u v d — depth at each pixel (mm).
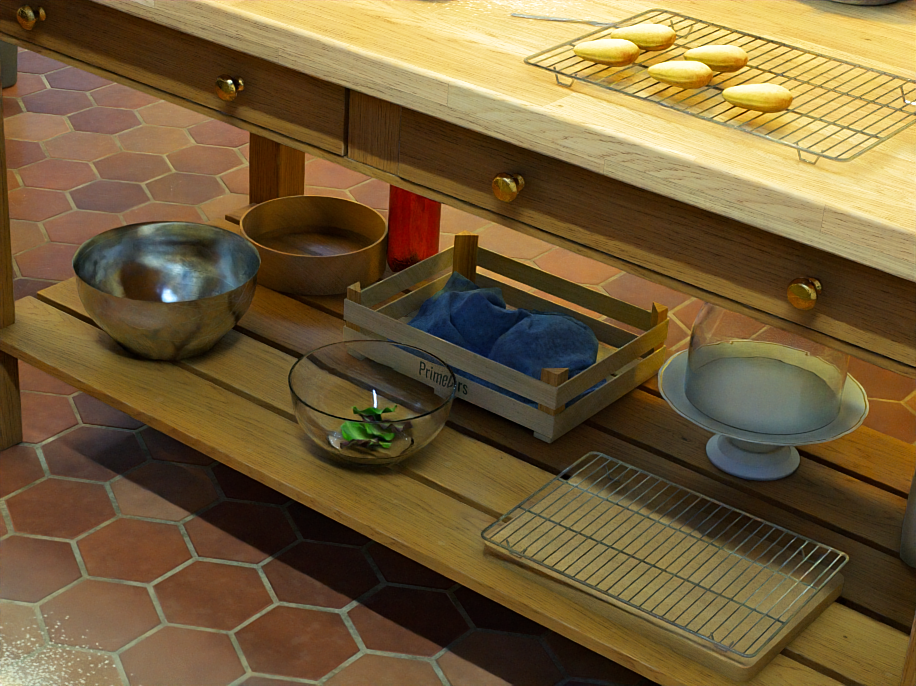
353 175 4037
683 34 2183
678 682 2185
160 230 2930
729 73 2069
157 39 2349
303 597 2656
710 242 1922
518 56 2078
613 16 2228
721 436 2651
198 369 2784
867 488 2591
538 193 2044
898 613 2328
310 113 2223
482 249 3001
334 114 2199
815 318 1873
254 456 2573
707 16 2251
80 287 2751
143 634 2559
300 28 2121
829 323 1864
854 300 1836
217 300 2718
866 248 1743
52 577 2662
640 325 2850
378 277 3090
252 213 3149
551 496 2485
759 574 2350
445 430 2666
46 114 4257
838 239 1759
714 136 1893
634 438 2677
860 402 2589
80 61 2467
